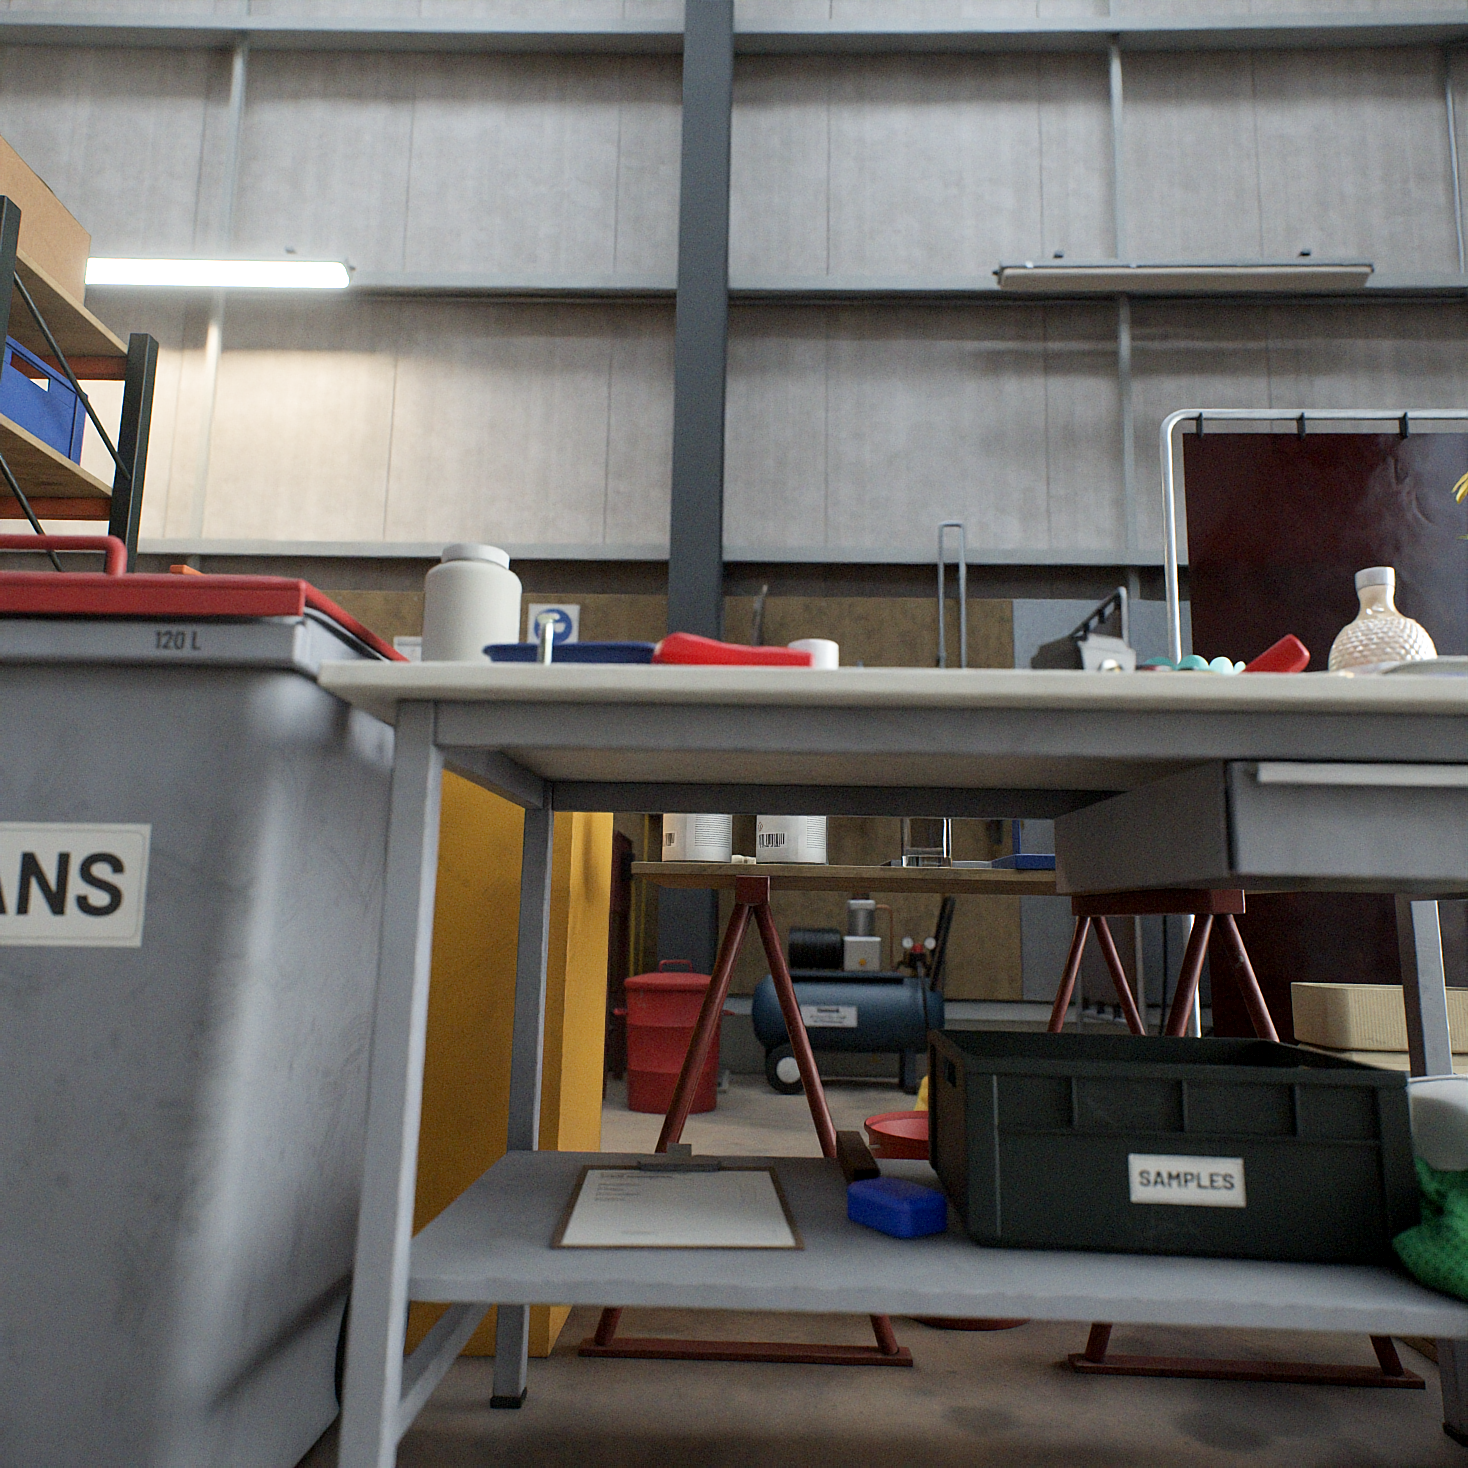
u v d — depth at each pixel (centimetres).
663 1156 139.1
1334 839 92.2
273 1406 112.0
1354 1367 153.5
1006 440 501.6
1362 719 93.9
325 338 517.2
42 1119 98.9
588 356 512.9
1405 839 92.1
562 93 536.0
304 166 532.4
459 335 516.1
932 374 507.7
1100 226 518.1
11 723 103.2
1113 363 506.7
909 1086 394.9
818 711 95.0
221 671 103.3
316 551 478.7
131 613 101.2
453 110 535.7
